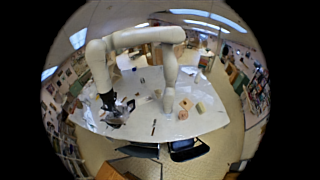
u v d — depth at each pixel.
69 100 1.909
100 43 0.110
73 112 0.819
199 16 0.888
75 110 0.858
